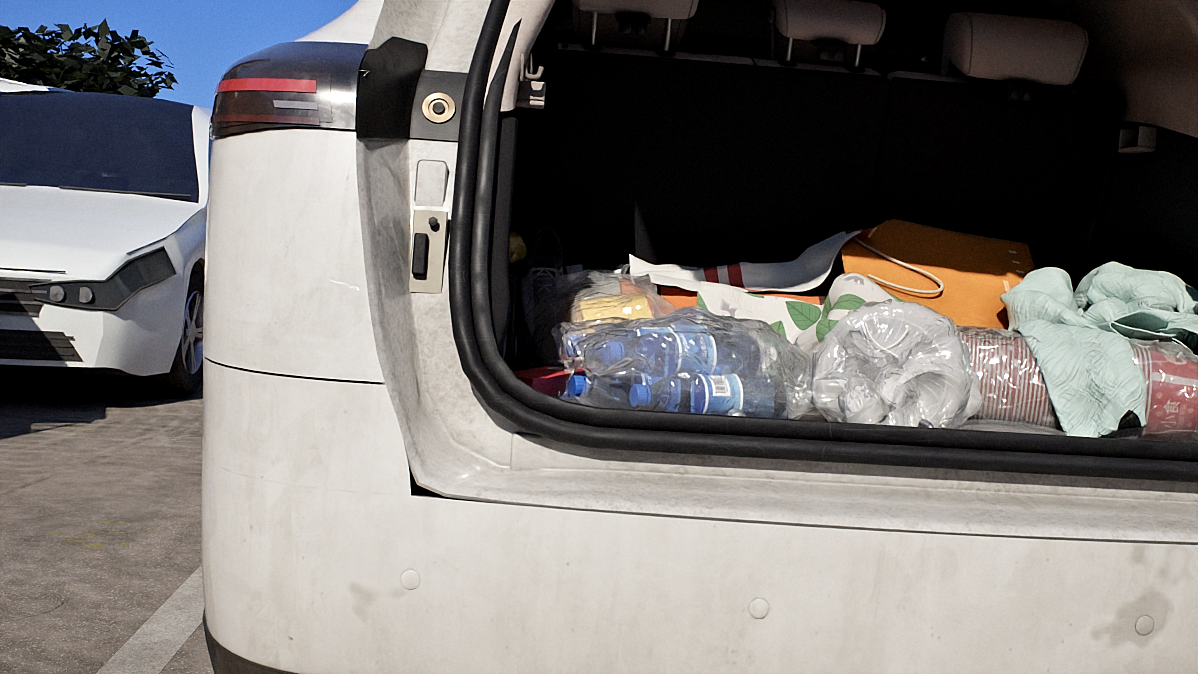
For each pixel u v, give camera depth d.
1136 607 1.313
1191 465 1.404
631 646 1.295
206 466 1.405
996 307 1.938
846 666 1.299
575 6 2.021
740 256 2.214
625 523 1.286
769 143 2.126
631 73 2.066
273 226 1.316
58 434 4.633
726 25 3.321
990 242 2.133
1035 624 1.303
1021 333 1.744
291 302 1.309
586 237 2.189
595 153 2.124
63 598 2.772
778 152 2.133
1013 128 2.127
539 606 1.293
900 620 1.293
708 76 2.072
